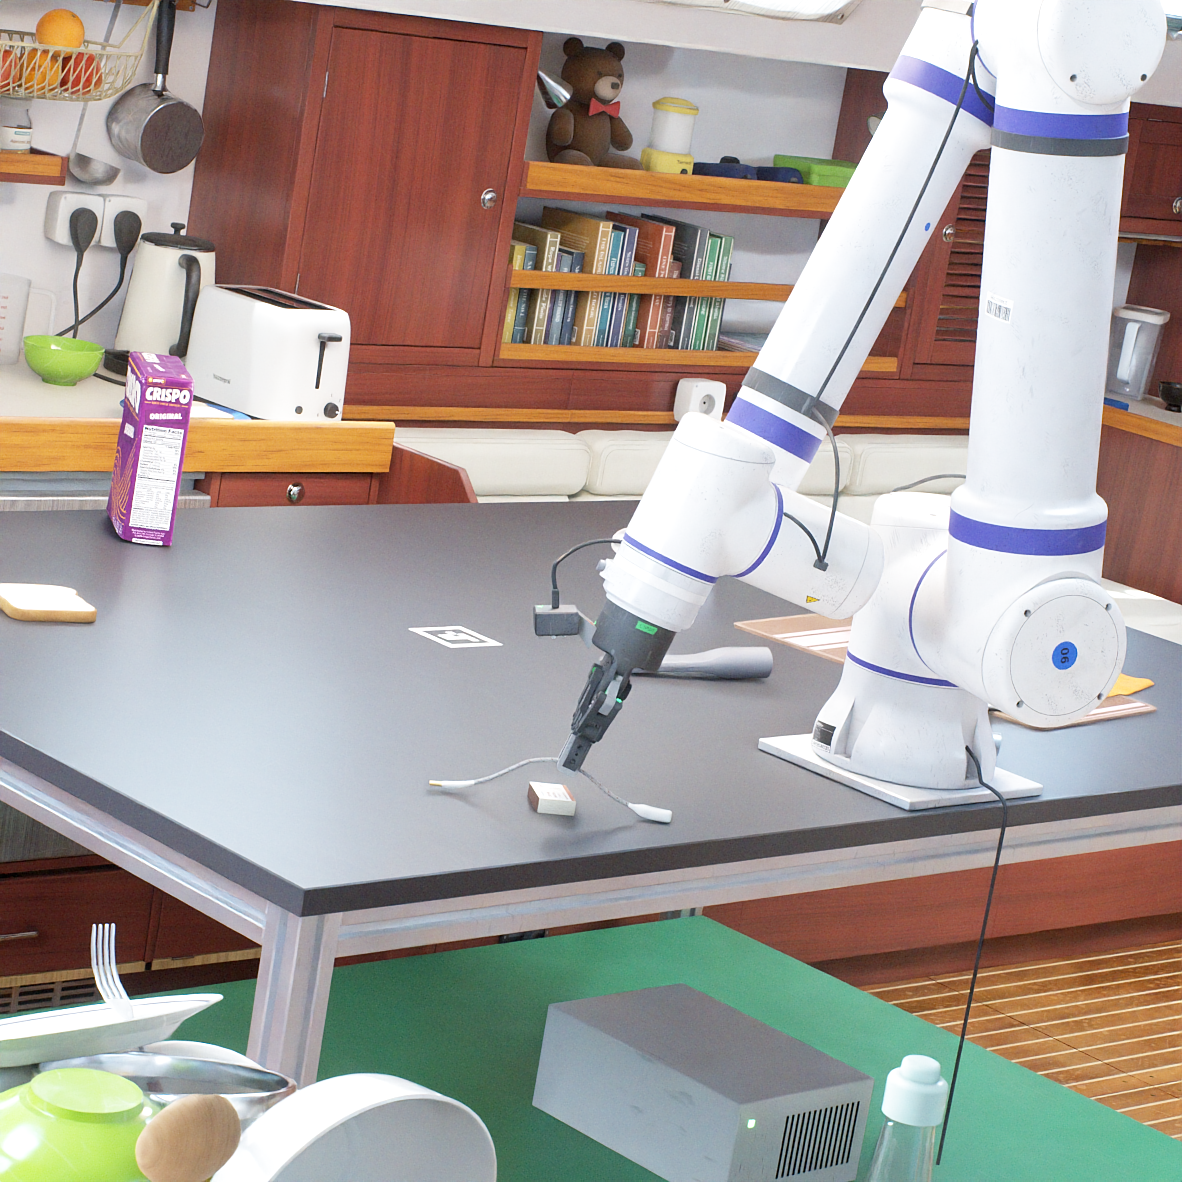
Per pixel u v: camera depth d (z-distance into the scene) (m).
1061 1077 5.387
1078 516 3.267
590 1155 4.108
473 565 4.250
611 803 3.263
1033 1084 4.626
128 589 3.818
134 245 5.272
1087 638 3.294
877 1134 4.338
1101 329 3.243
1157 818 3.721
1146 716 4.020
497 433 5.504
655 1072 4.076
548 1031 4.215
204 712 3.351
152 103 5.201
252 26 5.251
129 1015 2.079
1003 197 3.215
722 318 5.995
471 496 4.846
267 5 5.219
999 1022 5.610
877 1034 4.727
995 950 5.895
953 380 6.300
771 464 3.153
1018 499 3.266
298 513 4.394
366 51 5.197
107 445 4.618
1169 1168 4.388
